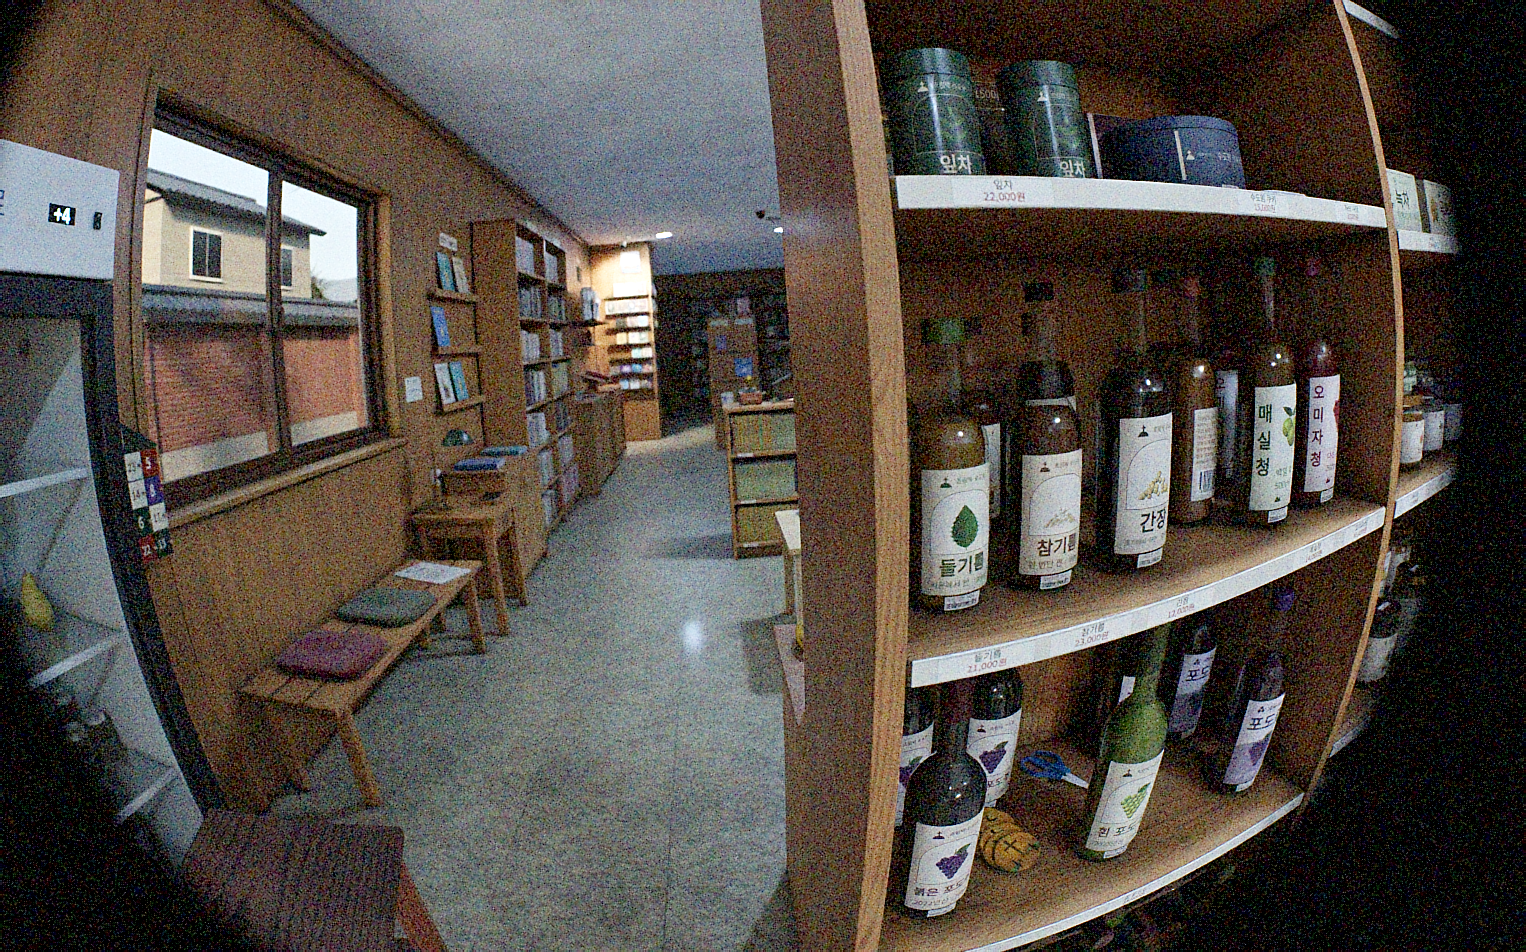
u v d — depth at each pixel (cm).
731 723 224.9
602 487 669.3
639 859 147.8
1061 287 74.8
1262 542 44.1
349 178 273.5
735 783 185.5
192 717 127.0
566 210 695.4
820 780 62.8
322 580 221.9
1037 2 57.8
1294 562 39.9
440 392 368.2
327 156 246.8
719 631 312.3
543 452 513.9
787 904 125.6
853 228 40.4
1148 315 74.9
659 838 157.8
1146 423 45.3
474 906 121.5
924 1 60.1
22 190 50.2
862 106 39.0
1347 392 48.0
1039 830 56.7
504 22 260.1
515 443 447.5
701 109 408.1
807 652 72.4
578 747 210.1
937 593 46.2
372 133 291.1
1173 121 45.3
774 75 68.7
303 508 217.3
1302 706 47.4
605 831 161.0
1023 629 41.3
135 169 130.4
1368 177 41.4
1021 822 59.3
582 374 760.1
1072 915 40.9
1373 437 43.3
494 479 363.6
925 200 39.2
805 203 57.3
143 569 72.5
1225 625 67.5
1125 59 69.8
